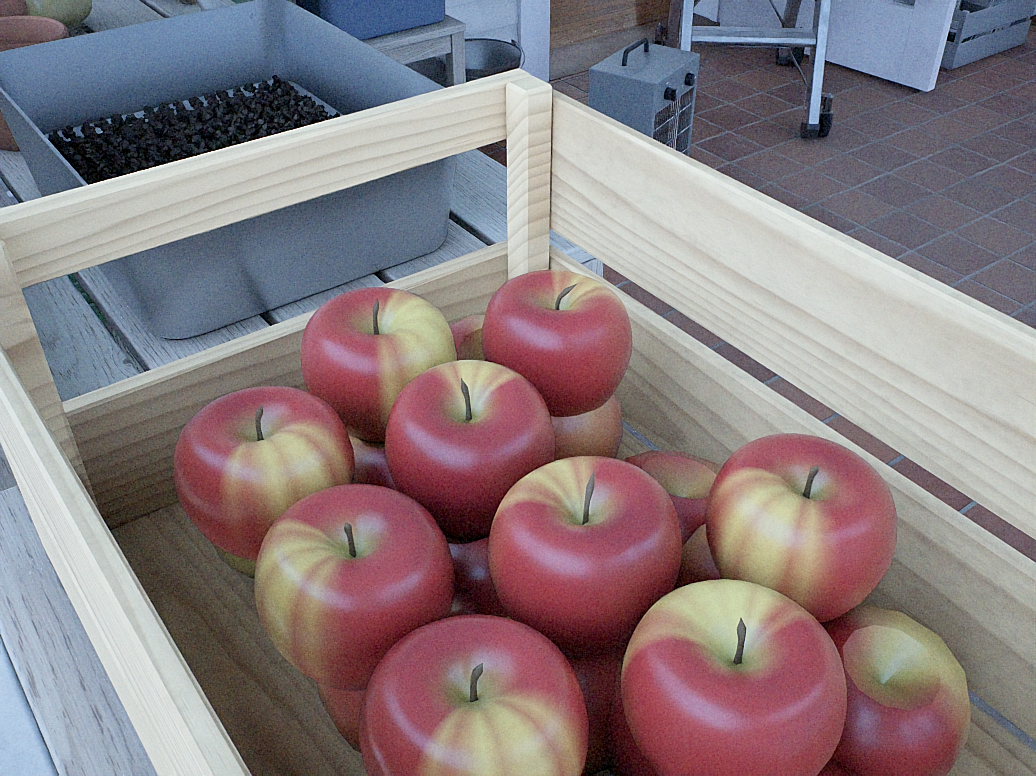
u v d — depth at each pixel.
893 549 0.394
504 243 0.642
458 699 0.328
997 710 0.467
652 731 0.329
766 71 3.566
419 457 0.420
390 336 0.475
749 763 0.315
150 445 0.548
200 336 0.793
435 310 0.497
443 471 0.417
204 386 0.550
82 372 0.756
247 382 0.565
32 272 0.462
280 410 0.434
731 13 3.820
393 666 0.328
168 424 0.548
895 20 3.356
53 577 0.545
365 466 0.486
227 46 1.037
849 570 0.379
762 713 0.314
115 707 0.481
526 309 0.484
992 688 0.465
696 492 0.489
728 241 0.498
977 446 0.422
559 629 0.375
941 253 2.578
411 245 0.867
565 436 0.506
